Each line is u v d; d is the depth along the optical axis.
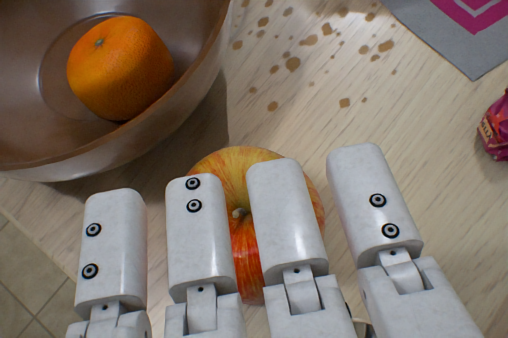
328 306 0.083
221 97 0.296
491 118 0.260
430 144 0.265
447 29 0.291
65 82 0.309
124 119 0.273
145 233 0.109
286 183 0.104
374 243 0.092
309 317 0.081
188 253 0.096
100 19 0.326
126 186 0.281
